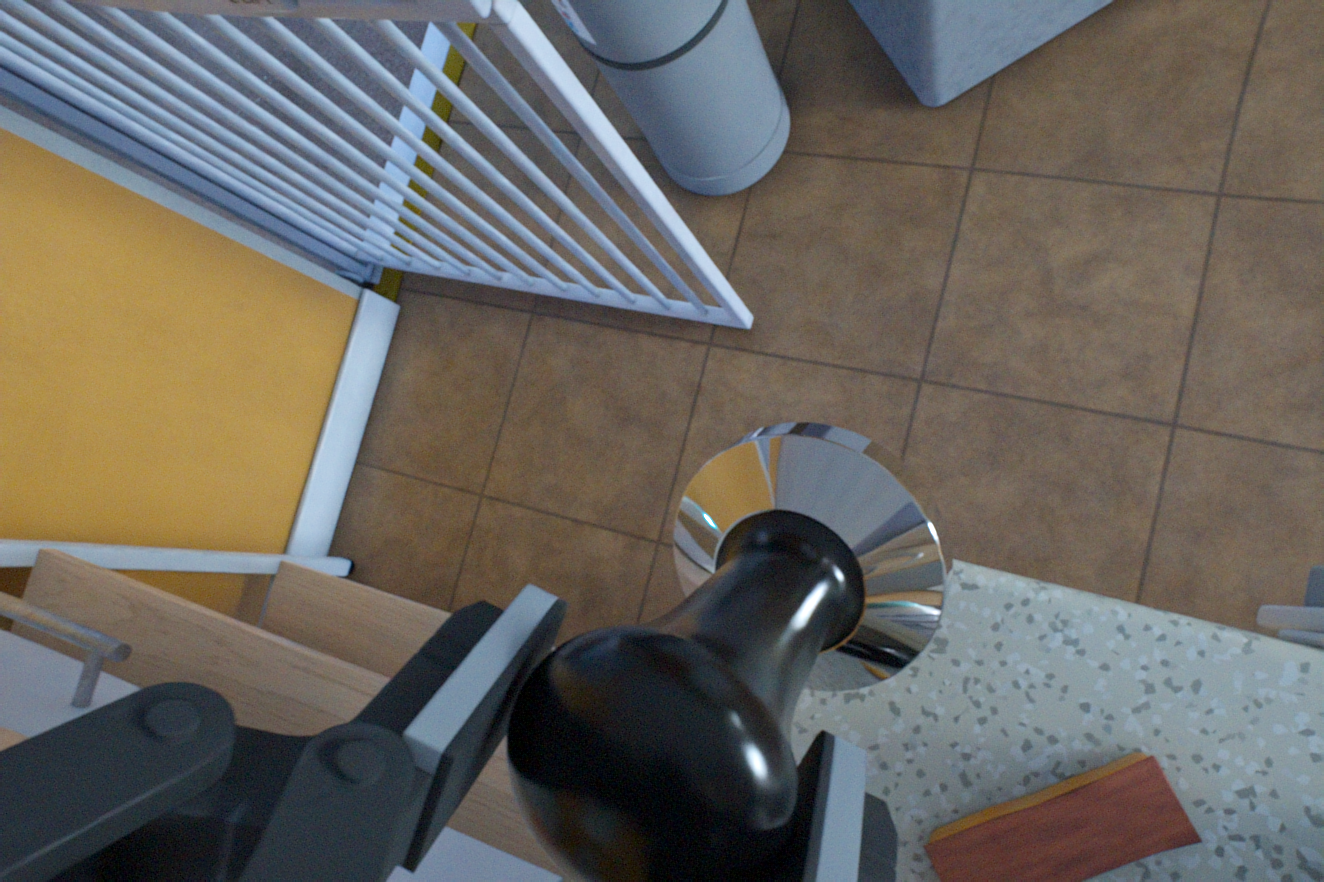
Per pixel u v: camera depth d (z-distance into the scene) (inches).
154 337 41.13
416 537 53.17
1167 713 8.20
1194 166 42.31
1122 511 40.87
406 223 57.22
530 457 51.56
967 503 43.16
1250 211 41.17
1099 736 8.35
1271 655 8.02
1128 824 7.59
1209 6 43.32
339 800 3.39
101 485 40.16
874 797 4.76
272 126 34.63
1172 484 40.36
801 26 50.47
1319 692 7.85
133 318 39.90
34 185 34.86
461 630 4.73
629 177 29.85
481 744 4.38
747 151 46.90
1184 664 8.22
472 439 53.06
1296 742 7.84
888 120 47.78
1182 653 8.24
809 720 9.25
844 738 9.11
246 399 47.07
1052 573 41.41
